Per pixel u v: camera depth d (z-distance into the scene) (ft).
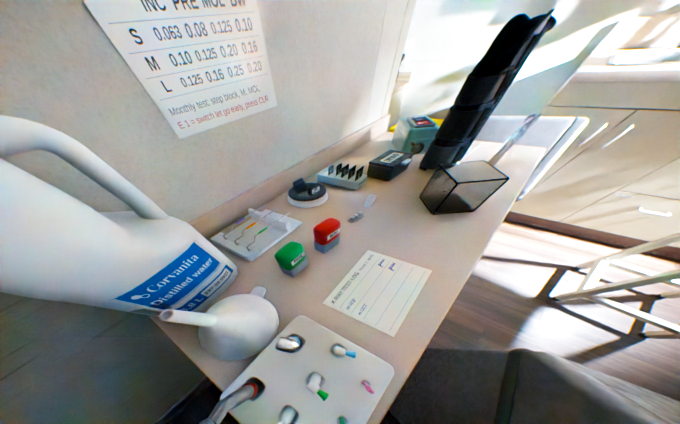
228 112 0.862
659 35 2.638
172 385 2.198
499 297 3.419
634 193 3.056
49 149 0.424
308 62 0.985
